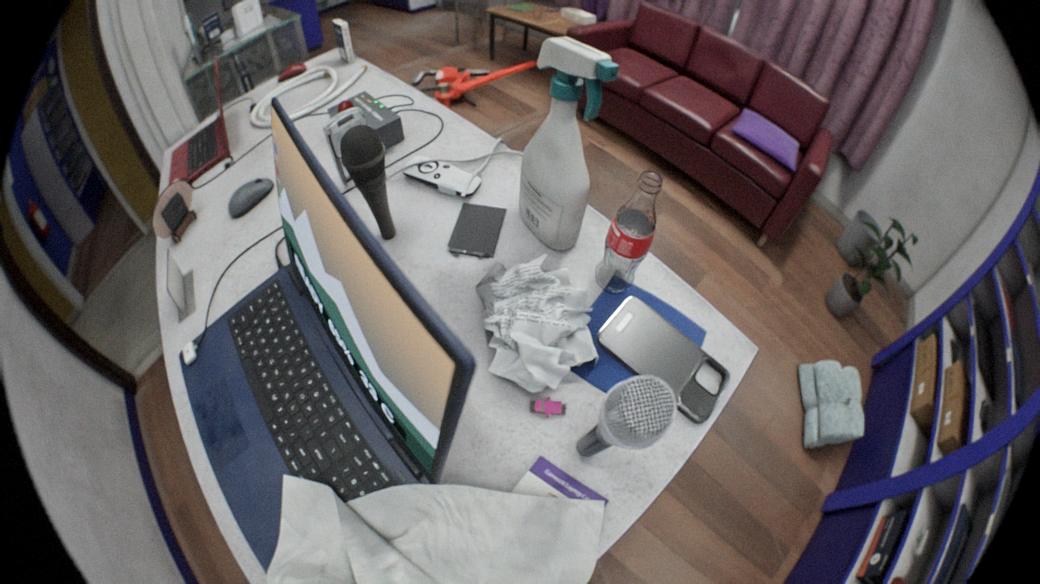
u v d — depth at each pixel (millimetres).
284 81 814
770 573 773
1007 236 340
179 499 743
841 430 905
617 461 347
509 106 2128
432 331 158
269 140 637
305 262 334
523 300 433
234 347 363
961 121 653
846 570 504
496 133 1951
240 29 776
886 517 527
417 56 2606
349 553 232
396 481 307
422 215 519
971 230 847
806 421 1073
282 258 464
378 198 419
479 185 543
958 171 819
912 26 618
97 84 586
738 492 976
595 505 315
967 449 296
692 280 1467
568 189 402
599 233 516
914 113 959
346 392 353
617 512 315
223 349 359
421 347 174
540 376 367
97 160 847
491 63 2513
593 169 1817
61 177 867
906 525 420
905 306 1465
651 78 1661
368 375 290
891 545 406
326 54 914
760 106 1527
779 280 1500
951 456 361
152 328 1131
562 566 275
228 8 2799
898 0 571
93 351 676
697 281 1466
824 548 699
